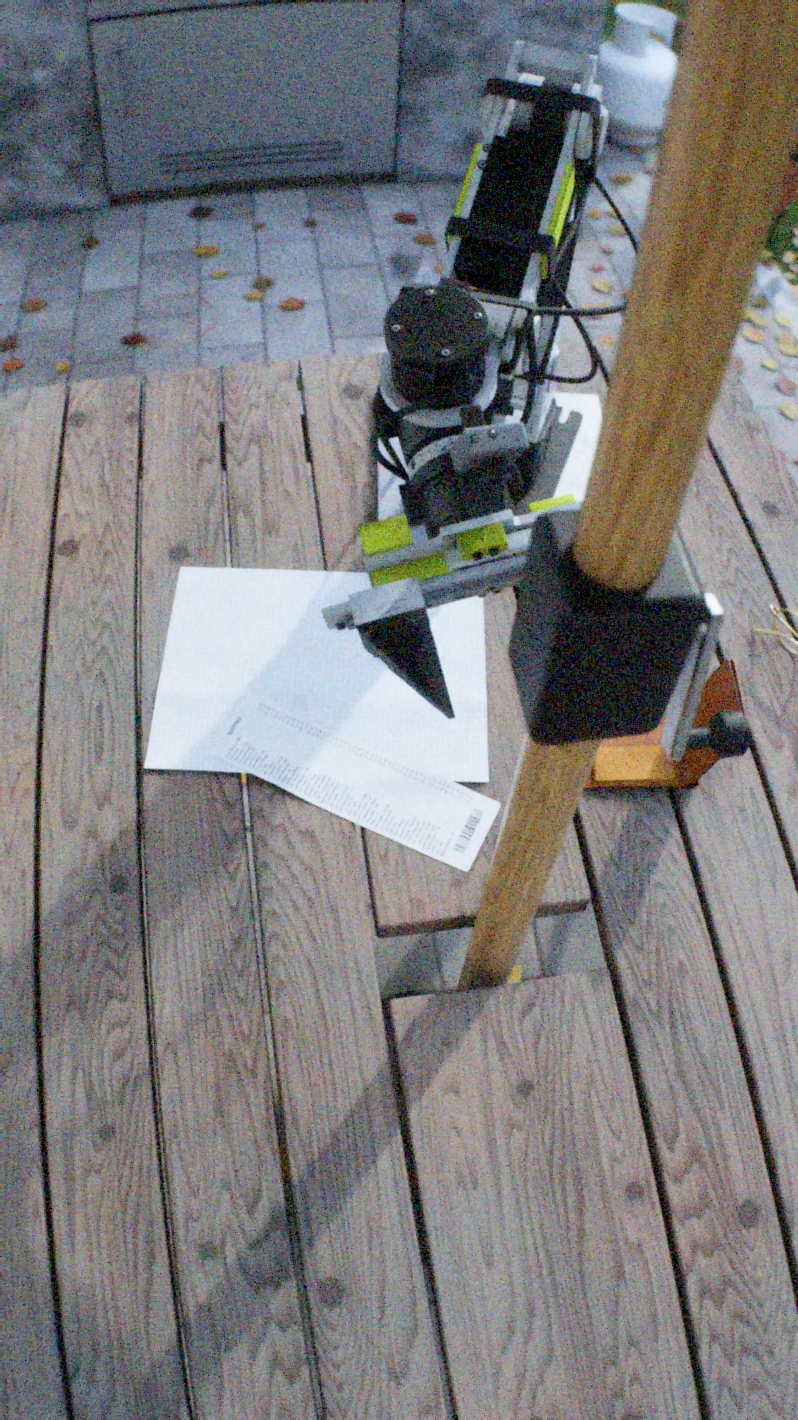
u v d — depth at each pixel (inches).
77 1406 22.61
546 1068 28.89
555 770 20.76
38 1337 23.65
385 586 24.77
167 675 35.83
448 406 24.53
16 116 93.14
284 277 97.18
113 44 88.00
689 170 10.35
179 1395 23.09
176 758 34.03
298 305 94.22
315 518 79.22
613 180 112.08
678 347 12.27
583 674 17.10
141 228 102.47
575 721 18.30
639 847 32.93
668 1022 29.71
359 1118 27.91
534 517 24.94
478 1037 29.37
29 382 87.78
